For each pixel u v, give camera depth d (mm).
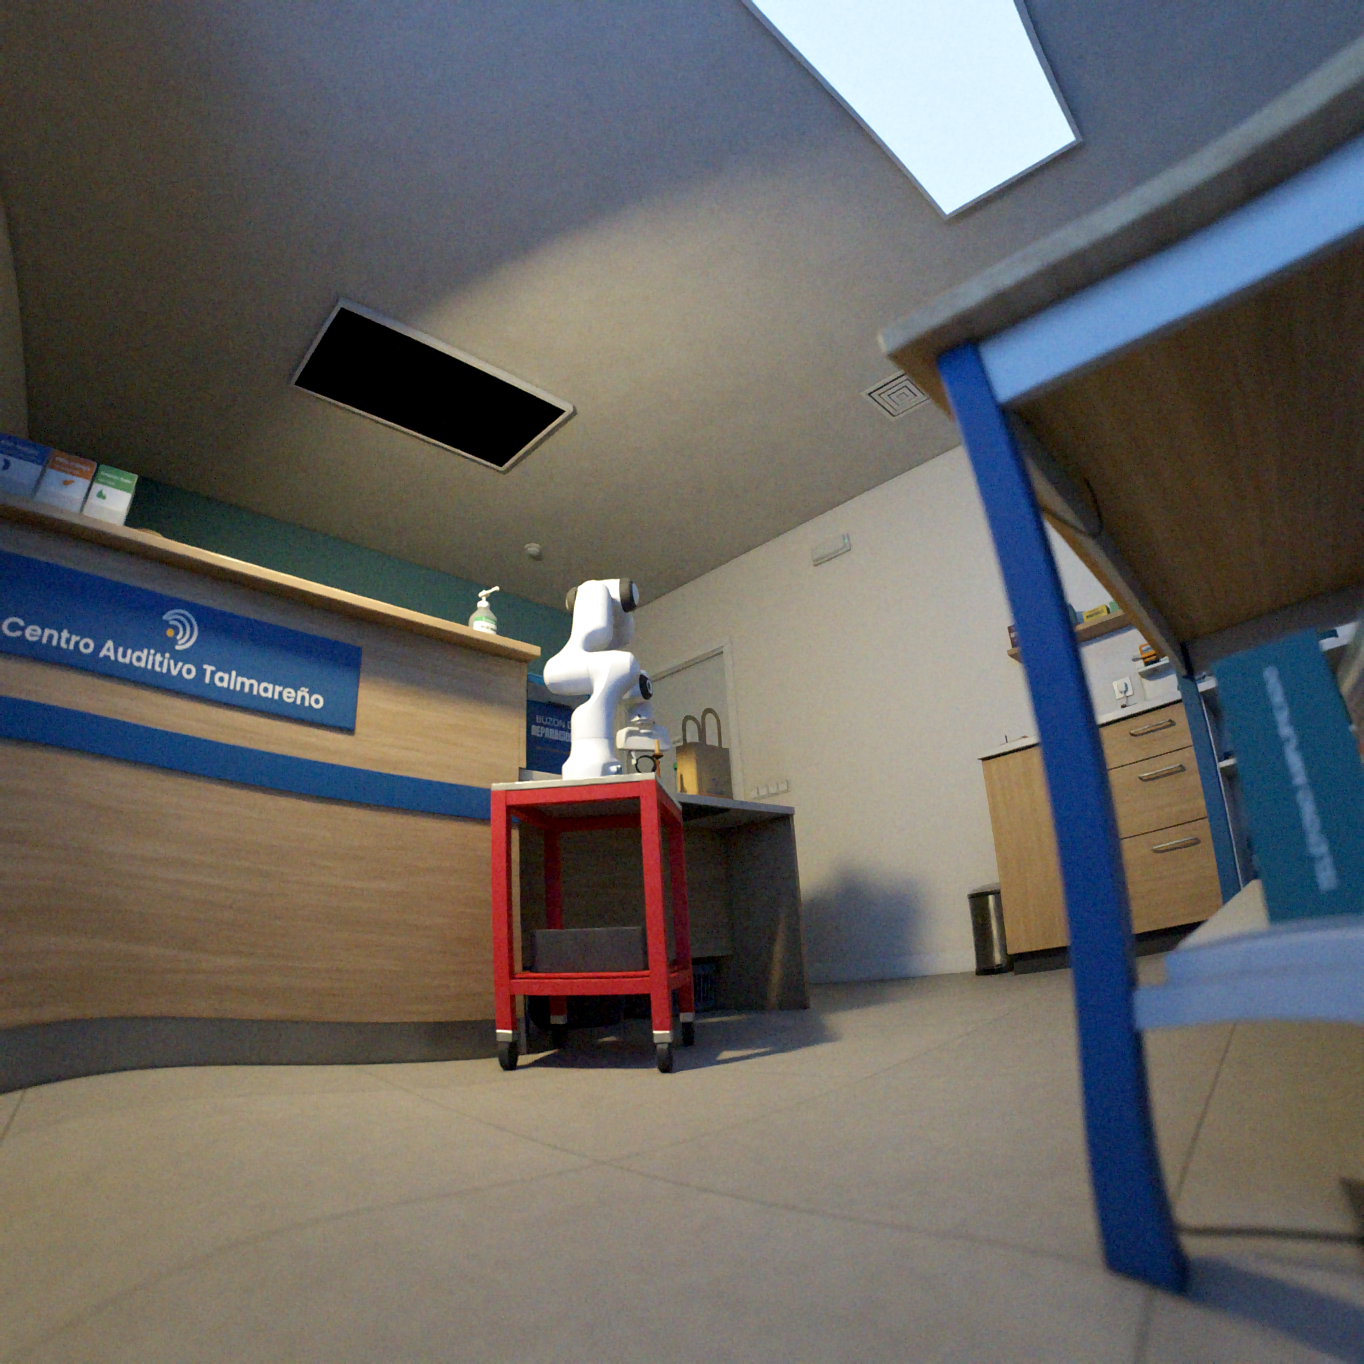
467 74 1752
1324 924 405
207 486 3508
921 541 3791
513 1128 919
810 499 4182
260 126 1783
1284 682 491
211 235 2104
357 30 1586
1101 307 574
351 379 2924
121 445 3051
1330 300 577
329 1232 501
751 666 4467
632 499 4084
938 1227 485
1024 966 2497
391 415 3186
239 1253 465
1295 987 366
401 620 1737
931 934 3235
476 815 1770
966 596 3531
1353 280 557
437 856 1660
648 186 2239
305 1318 389
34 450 1251
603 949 1570
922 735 3541
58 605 1160
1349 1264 395
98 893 1078
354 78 1703
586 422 3441
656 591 5151
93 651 1196
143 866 1159
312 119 1795
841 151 2113
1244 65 1775
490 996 1625
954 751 3395
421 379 2994
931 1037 1477
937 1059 1218
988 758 2792
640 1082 1287
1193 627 1435
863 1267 435
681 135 2047
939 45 1699
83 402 2724
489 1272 449
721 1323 377
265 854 1362
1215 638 1470
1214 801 1385
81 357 2486
